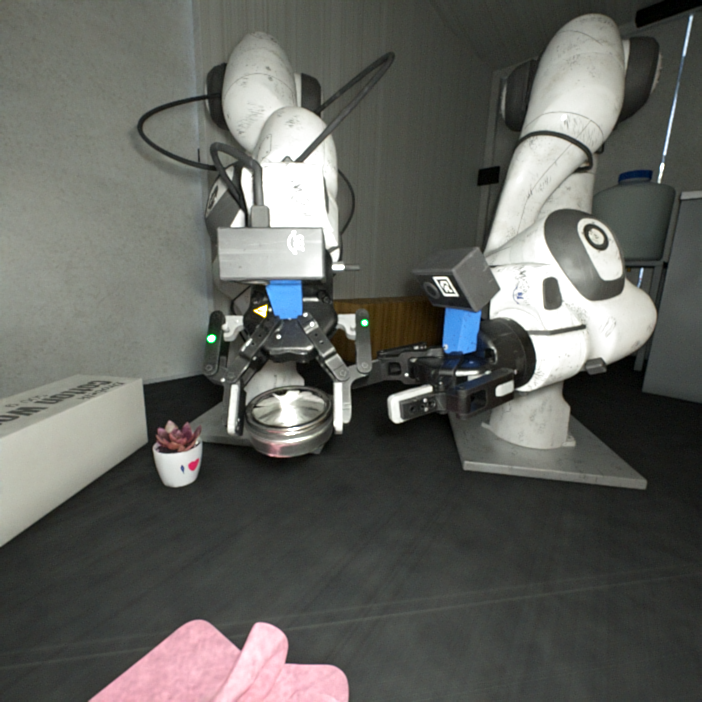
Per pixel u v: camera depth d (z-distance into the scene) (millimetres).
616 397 1134
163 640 354
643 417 974
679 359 1125
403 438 806
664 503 598
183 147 1150
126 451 689
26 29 865
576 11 1733
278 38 1242
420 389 282
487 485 634
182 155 1152
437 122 1949
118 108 1016
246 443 746
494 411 810
